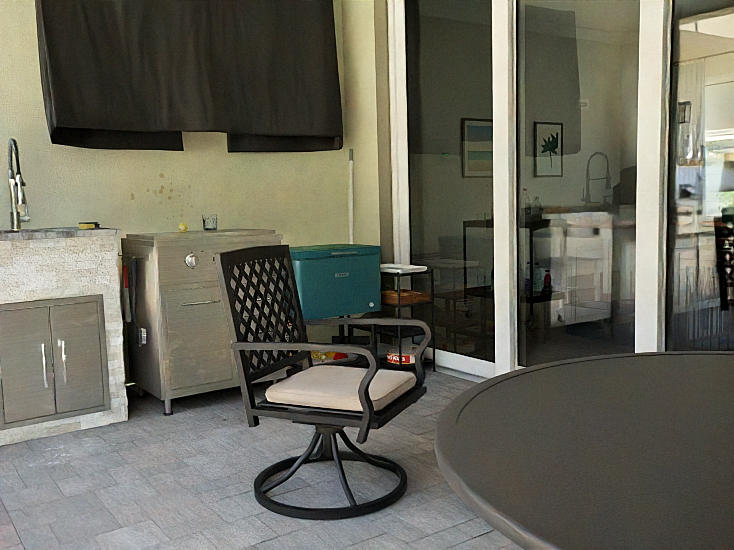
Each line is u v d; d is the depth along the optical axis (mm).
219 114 4151
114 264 3422
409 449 2977
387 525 2292
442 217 7831
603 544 674
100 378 3413
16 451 3120
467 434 992
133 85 3907
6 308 3164
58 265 3276
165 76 4002
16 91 3785
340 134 4587
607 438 962
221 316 3649
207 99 4099
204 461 2914
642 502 763
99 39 3778
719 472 840
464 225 6097
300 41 4462
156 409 3681
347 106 4908
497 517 741
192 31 4049
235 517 2387
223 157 4457
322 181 4875
